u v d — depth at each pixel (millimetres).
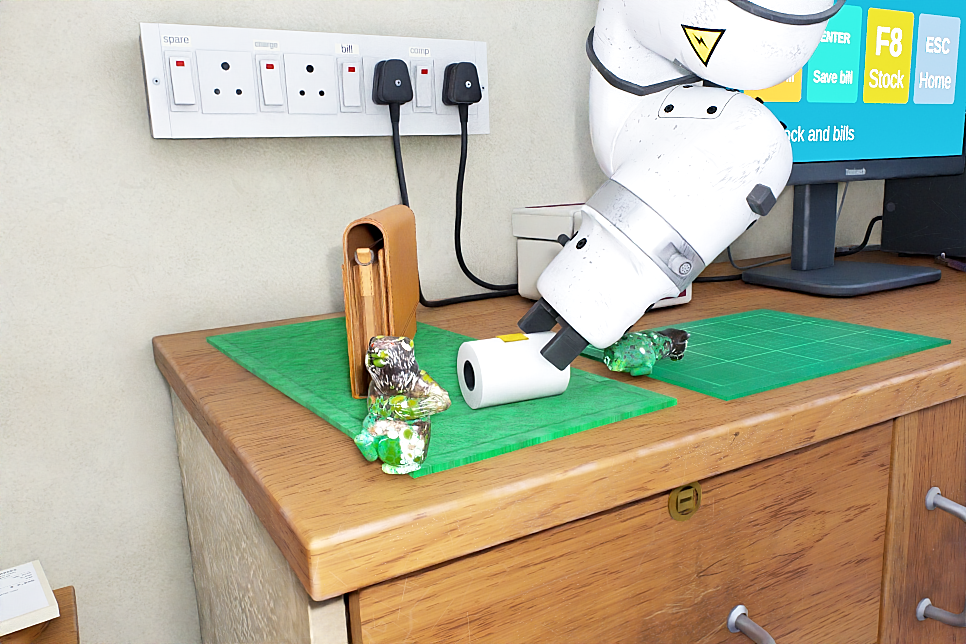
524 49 888
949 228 1004
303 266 796
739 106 407
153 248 721
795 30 350
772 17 339
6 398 679
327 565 308
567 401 459
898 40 840
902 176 885
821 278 822
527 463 375
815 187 867
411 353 351
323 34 724
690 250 416
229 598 578
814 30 356
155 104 661
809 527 522
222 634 641
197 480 649
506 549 393
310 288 804
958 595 639
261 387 532
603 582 432
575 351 446
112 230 701
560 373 450
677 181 408
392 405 349
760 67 361
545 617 414
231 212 751
